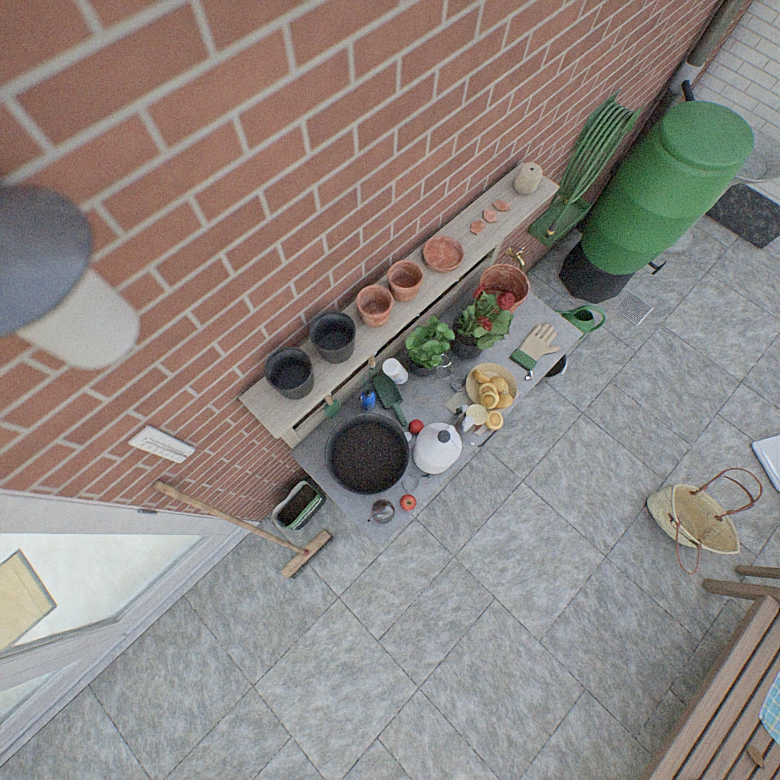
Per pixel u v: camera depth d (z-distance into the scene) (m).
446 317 1.755
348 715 1.999
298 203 0.758
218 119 0.539
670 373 2.600
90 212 0.504
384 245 1.110
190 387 0.917
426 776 1.919
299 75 0.579
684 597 2.172
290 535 2.279
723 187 1.880
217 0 0.446
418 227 1.180
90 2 0.375
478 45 0.812
